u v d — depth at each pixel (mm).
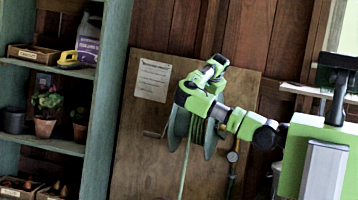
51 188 3921
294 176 2658
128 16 3796
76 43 3793
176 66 3796
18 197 3804
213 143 3618
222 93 3591
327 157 2514
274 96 3746
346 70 2645
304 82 3650
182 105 2818
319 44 3606
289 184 2666
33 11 3952
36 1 3956
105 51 3578
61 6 3921
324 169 2523
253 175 3881
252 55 3794
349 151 2598
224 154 3791
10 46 3713
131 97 3887
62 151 3667
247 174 3890
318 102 3690
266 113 3816
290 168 2657
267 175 3528
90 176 3720
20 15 3823
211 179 3829
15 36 3815
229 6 3791
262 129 2731
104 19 3505
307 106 3663
